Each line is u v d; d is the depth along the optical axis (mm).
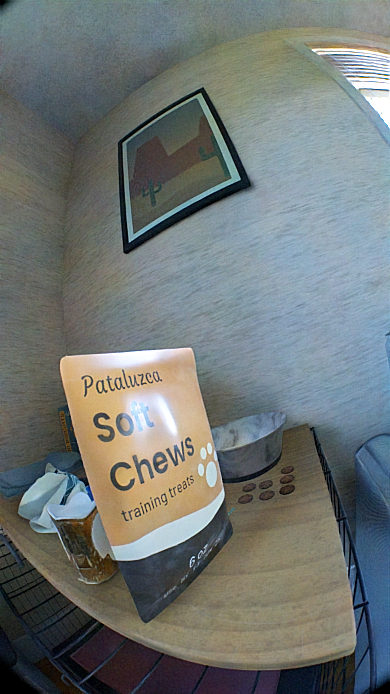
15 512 246
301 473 277
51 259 880
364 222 488
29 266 746
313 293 541
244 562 149
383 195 460
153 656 281
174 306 686
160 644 68
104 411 126
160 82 854
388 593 101
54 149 917
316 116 543
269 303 583
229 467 325
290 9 429
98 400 127
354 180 498
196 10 489
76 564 131
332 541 129
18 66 339
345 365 497
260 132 620
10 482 313
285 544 154
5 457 467
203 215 673
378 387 456
